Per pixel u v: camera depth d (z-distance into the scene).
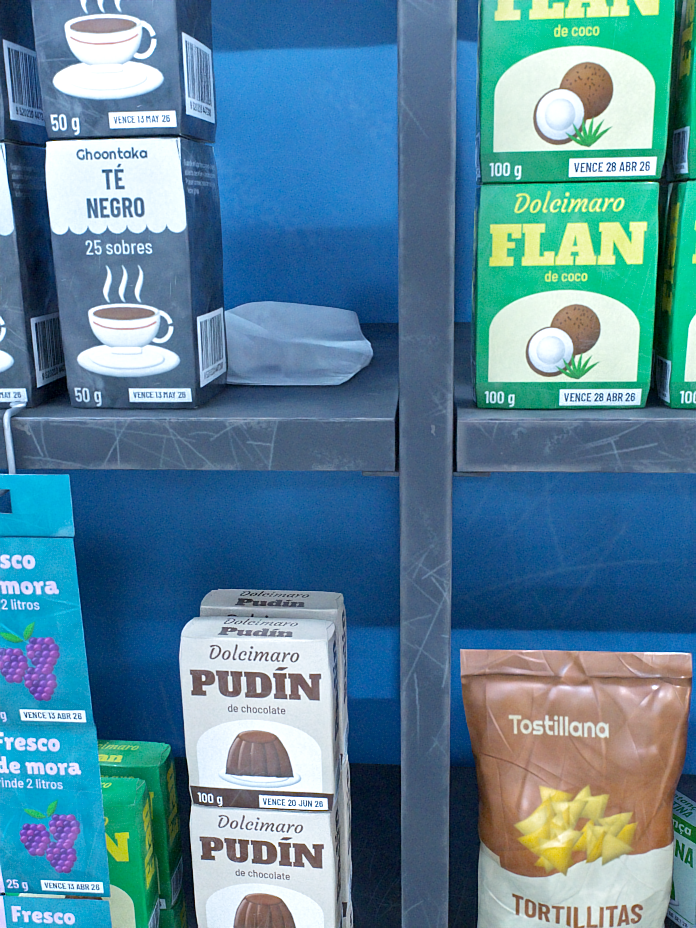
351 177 0.807
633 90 0.407
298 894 0.530
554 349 0.439
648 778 0.583
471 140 0.791
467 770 0.914
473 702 0.595
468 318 0.829
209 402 0.479
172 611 0.928
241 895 0.536
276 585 0.912
